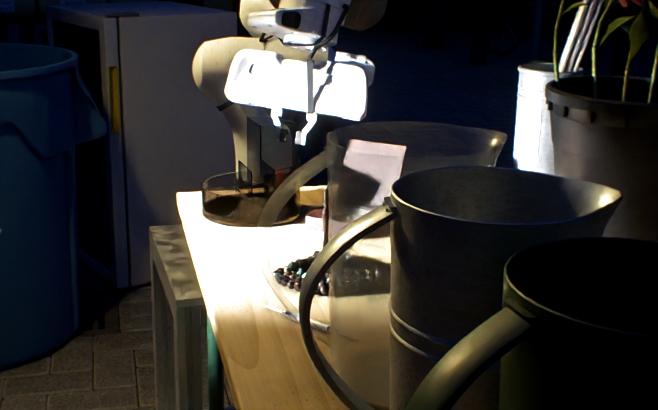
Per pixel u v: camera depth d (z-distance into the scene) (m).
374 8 1.408
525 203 0.705
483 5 7.892
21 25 6.107
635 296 0.557
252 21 1.292
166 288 1.658
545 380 0.456
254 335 0.946
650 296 0.554
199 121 3.019
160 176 2.984
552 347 0.448
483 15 7.916
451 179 0.706
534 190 0.698
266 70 1.326
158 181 2.984
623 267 0.555
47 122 2.379
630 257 0.552
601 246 0.552
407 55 8.547
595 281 0.558
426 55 8.561
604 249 0.553
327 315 0.998
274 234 1.252
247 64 1.323
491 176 0.708
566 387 0.447
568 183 0.680
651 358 0.422
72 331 2.668
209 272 1.112
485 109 6.112
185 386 1.565
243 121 1.628
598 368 0.434
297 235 1.250
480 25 7.938
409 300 0.625
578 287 0.557
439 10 8.954
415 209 0.602
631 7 5.702
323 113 1.323
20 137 2.334
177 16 2.885
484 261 0.583
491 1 10.363
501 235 0.576
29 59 2.731
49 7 3.091
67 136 2.478
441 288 0.601
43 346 2.535
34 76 2.312
